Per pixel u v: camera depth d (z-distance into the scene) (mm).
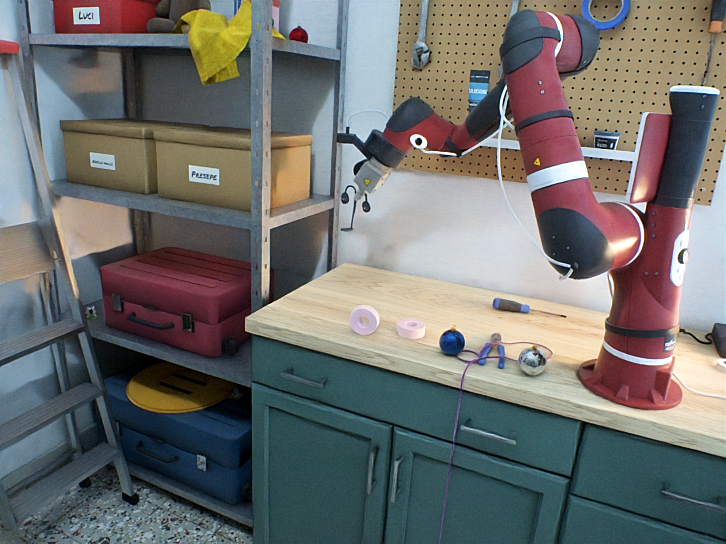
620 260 1031
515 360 1245
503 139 1486
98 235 2114
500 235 1676
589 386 1145
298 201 1745
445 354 1269
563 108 987
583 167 990
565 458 1151
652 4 1345
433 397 1247
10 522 1554
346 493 1442
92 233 2086
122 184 1738
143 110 2131
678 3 1321
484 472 1241
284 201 1678
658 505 1093
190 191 1629
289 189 1691
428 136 1393
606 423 1084
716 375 1241
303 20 1763
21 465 1974
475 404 1207
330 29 1733
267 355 1420
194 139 1570
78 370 2139
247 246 2088
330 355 1338
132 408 1933
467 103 1595
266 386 1462
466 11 1531
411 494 1354
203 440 1819
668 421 1045
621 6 1374
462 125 1390
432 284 1736
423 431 1281
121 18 1569
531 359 1168
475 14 1523
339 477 1437
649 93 1397
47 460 2061
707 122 977
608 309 1598
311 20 1751
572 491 1167
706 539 1073
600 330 1458
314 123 1840
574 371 1223
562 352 1314
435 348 1296
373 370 1296
